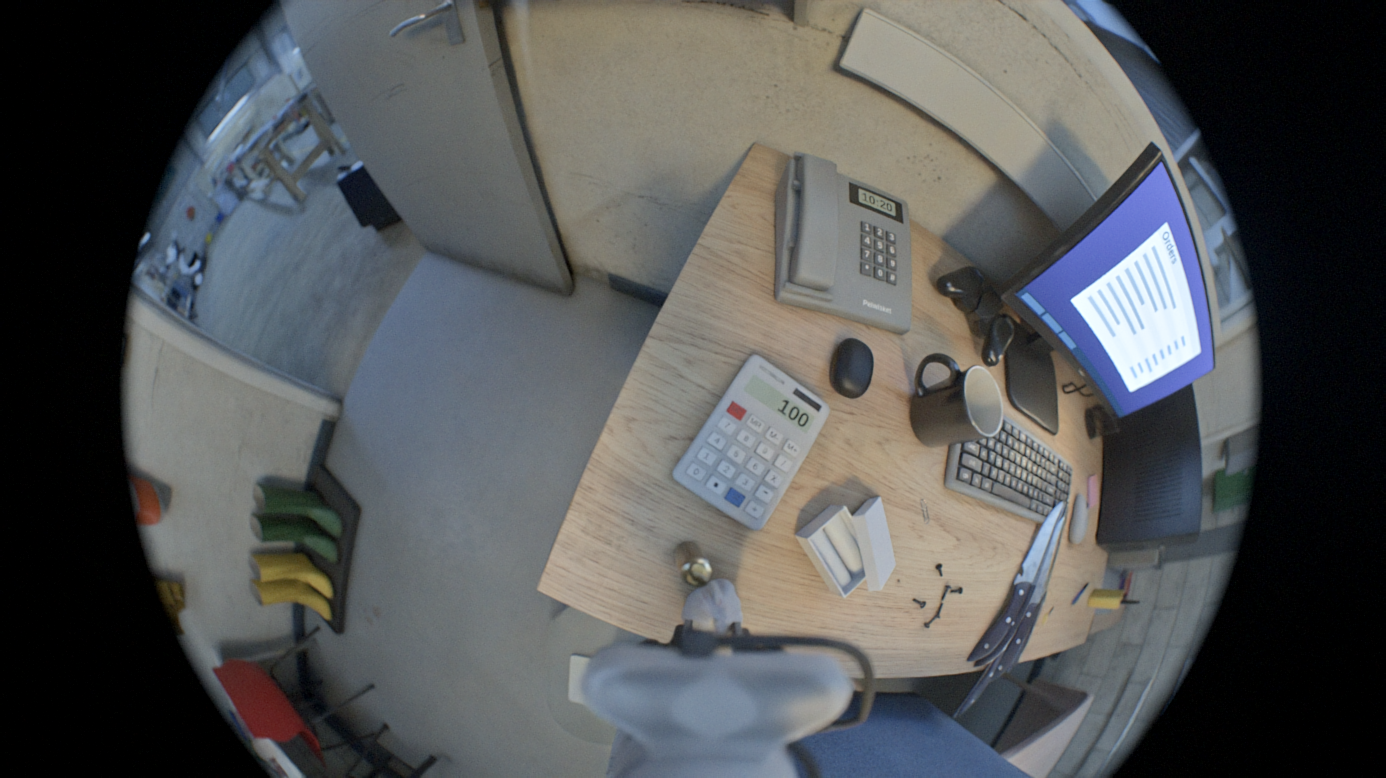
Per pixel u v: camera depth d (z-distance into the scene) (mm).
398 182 677
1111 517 298
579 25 304
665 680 77
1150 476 202
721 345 346
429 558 829
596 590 268
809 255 318
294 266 1044
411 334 1035
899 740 223
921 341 381
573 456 994
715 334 349
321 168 1335
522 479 955
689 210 697
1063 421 394
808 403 317
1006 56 122
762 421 308
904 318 359
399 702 579
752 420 308
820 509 309
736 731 67
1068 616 275
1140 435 265
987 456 326
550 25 301
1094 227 129
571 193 756
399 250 1137
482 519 901
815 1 199
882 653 266
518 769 588
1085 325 222
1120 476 308
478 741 607
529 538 907
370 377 964
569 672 563
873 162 410
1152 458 207
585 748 684
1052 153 173
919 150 345
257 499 406
